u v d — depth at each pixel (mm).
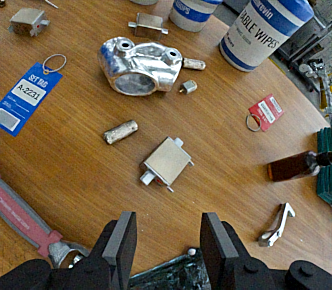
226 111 326
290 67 2171
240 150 309
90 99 249
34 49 242
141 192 233
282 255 272
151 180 242
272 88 410
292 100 430
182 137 278
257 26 276
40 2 274
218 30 415
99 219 206
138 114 266
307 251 295
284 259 271
